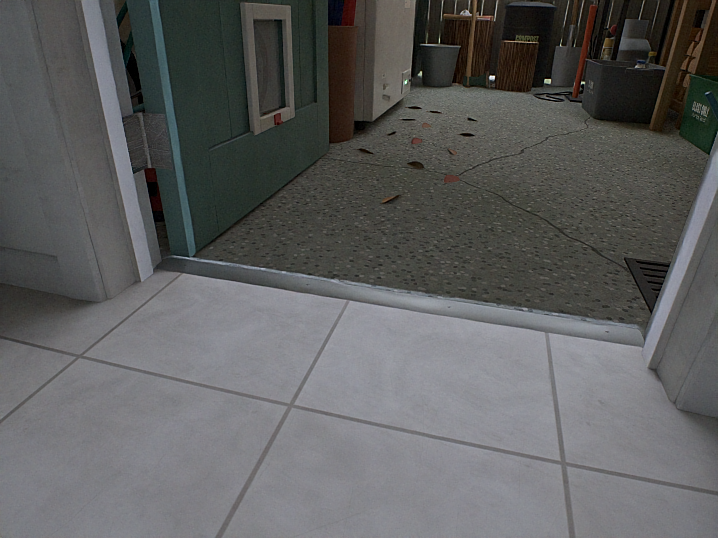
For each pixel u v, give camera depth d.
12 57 0.564
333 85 1.579
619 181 1.356
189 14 0.742
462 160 1.509
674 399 0.557
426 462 0.479
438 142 1.720
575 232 1.014
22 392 0.550
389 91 2.009
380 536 0.408
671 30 2.325
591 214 1.113
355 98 1.775
